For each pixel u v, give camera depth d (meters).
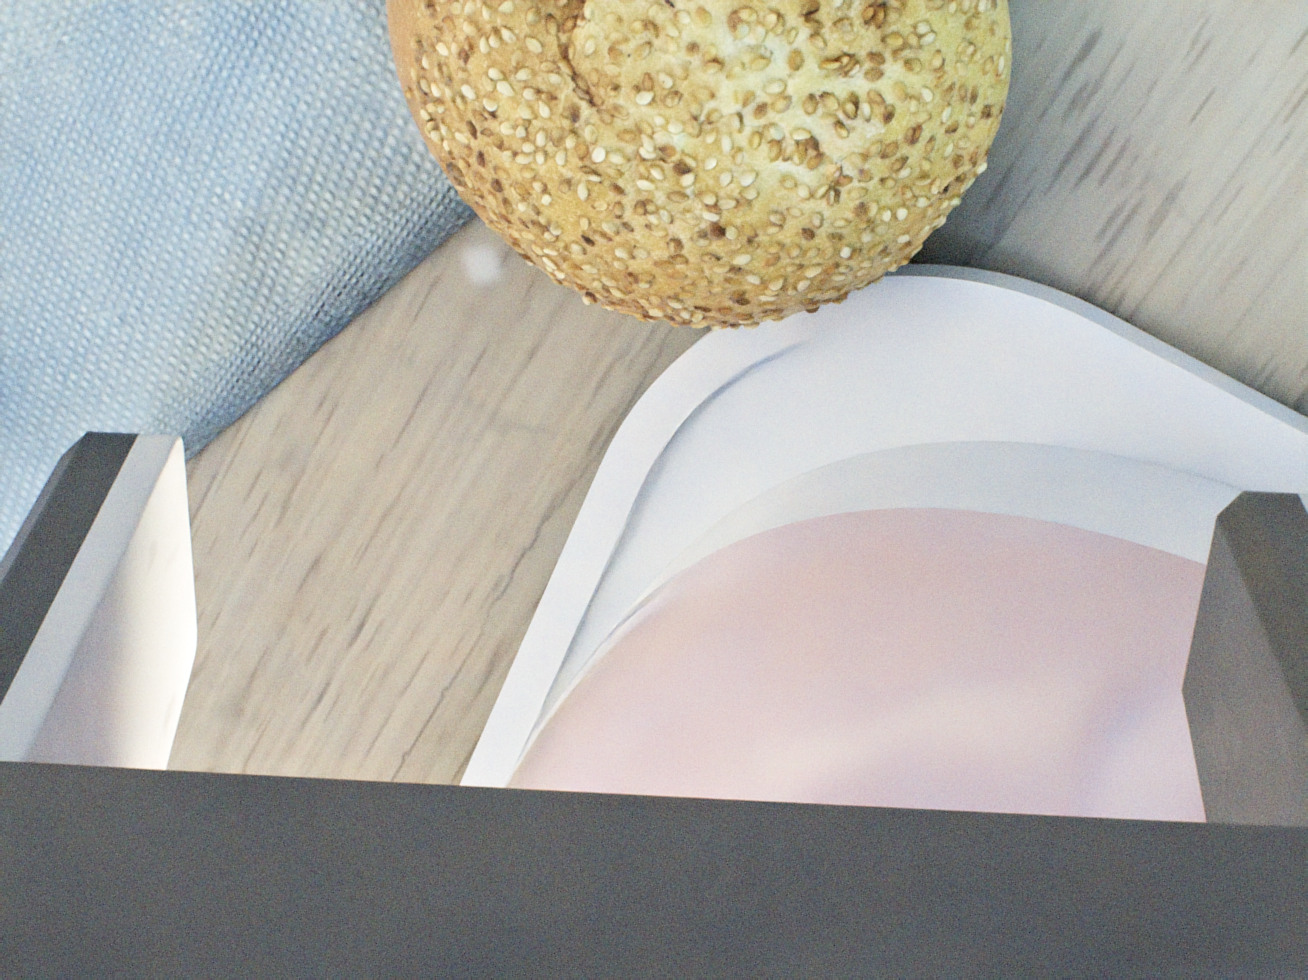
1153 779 0.242
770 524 0.293
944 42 0.265
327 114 0.319
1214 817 0.180
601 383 0.323
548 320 0.322
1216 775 0.180
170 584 0.183
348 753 0.361
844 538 0.279
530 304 0.322
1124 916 0.117
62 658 0.153
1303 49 0.275
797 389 0.307
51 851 0.118
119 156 0.333
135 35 0.324
